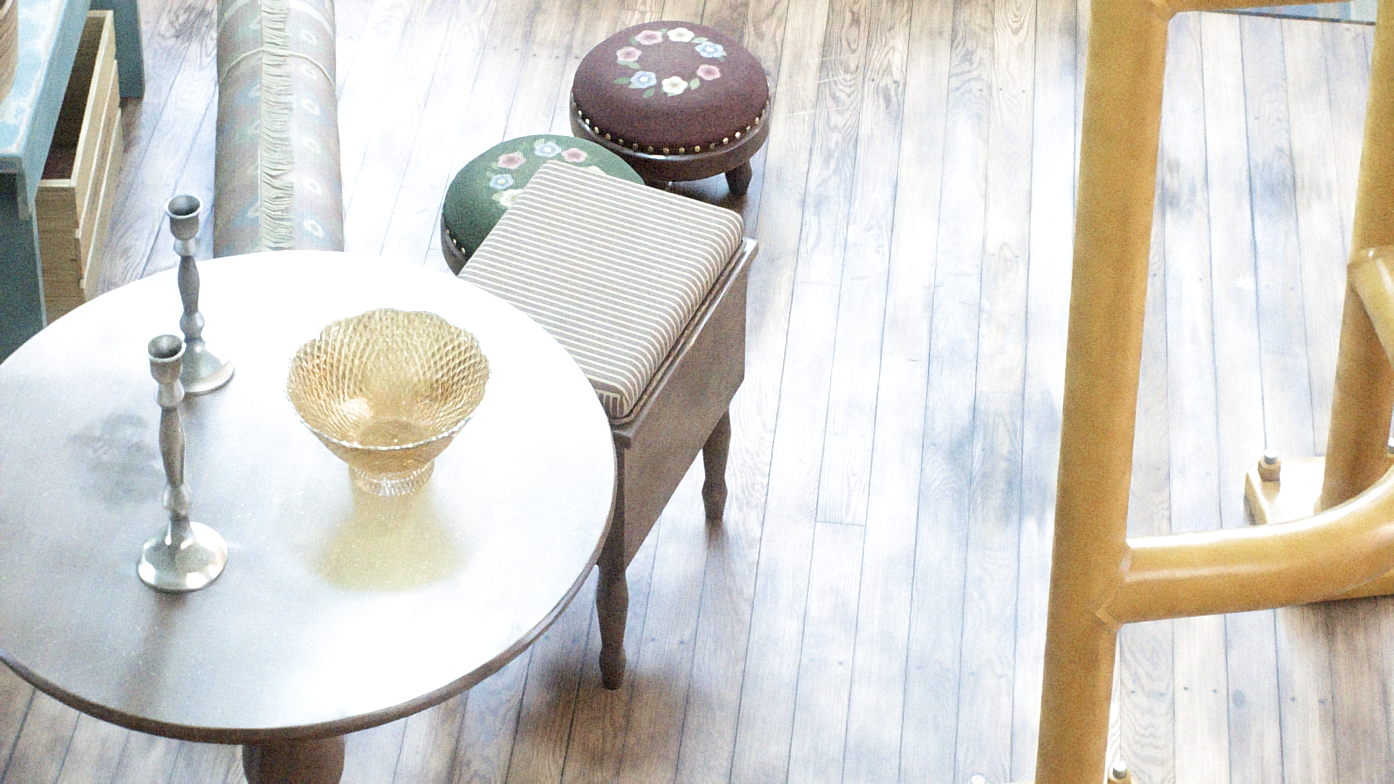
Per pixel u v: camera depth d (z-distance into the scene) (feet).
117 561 9.589
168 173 15.556
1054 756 11.702
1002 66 16.443
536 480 9.923
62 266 14.416
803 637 13.112
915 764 12.562
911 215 15.411
